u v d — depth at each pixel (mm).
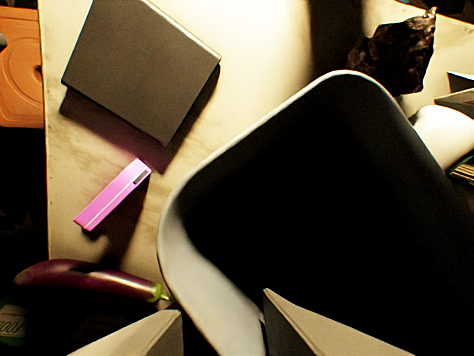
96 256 378
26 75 545
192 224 88
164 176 334
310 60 289
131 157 322
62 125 303
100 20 250
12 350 869
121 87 274
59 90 288
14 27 510
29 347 892
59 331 1066
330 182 161
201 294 78
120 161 324
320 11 271
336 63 291
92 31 253
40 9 259
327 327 57
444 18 280
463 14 940
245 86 296
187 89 278
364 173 134
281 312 70
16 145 1043
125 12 248
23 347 883
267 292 95
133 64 266
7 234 1199
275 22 272
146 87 275
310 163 167
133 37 257
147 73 270
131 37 256
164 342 58
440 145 255
